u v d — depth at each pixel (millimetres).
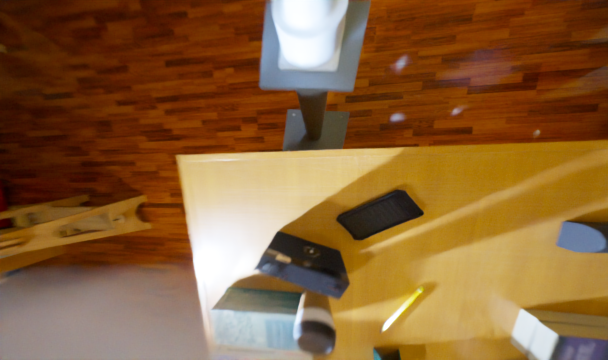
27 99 1222
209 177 292
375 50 888
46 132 1257
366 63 904
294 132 1012
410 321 296
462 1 804
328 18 225
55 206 1135
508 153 227
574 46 783
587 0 748
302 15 216
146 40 1031
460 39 833
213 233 313
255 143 1068
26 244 737
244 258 315
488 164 233
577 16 762
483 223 249
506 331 277
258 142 1065
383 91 920
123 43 1052
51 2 1060
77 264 1488
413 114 923
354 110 957
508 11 789
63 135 1243
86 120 1193
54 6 1063
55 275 1553
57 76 1155
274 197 284
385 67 897
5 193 1432
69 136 1238
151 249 1346
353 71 300
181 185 1197
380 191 259
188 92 1060
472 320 281
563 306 257
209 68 1015
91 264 1465
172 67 1042
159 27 1006
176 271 1357
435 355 303
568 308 257
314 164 264
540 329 243
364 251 282
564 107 832
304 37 235
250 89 1008
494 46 821
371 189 260
